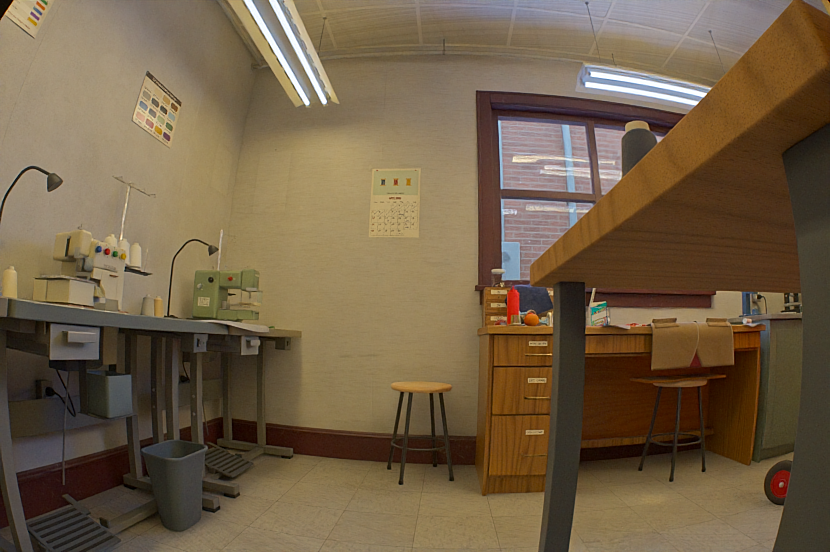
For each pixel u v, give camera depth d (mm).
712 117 164
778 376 1823
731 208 233
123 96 1466
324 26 2512
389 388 2514
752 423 1826
